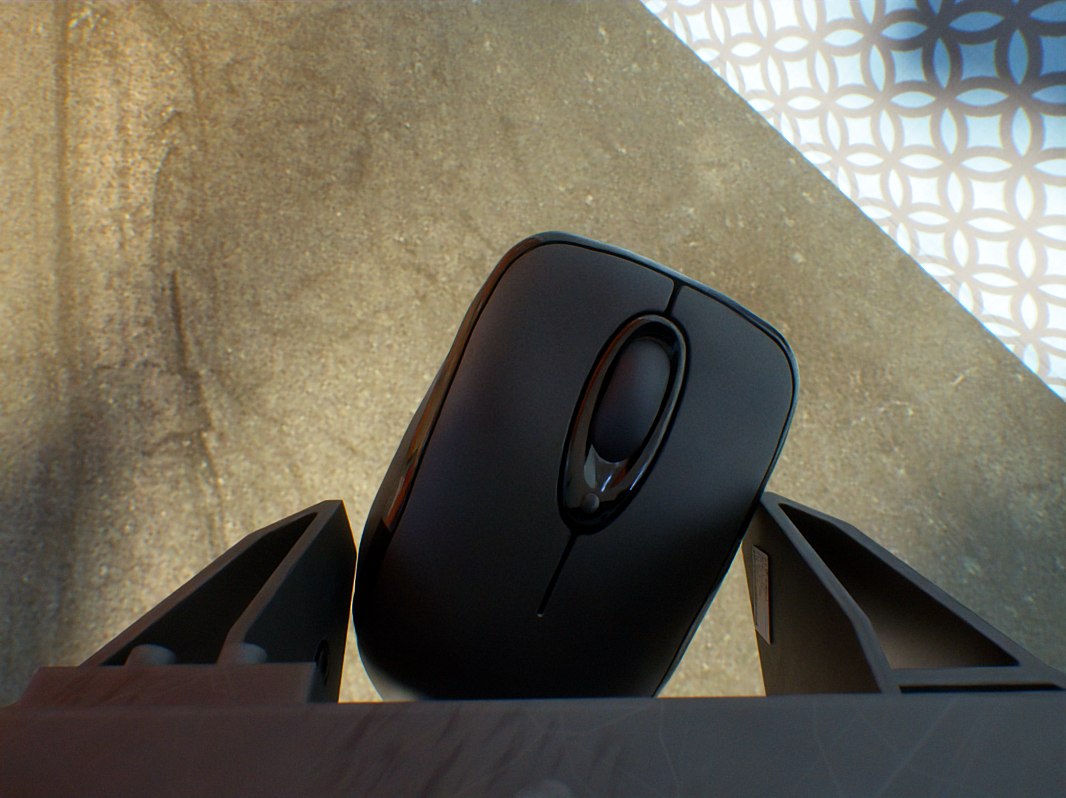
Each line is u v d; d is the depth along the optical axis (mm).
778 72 413
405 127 423
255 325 378
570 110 435
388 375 375
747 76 434
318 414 365
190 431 358
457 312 389
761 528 115
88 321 372
